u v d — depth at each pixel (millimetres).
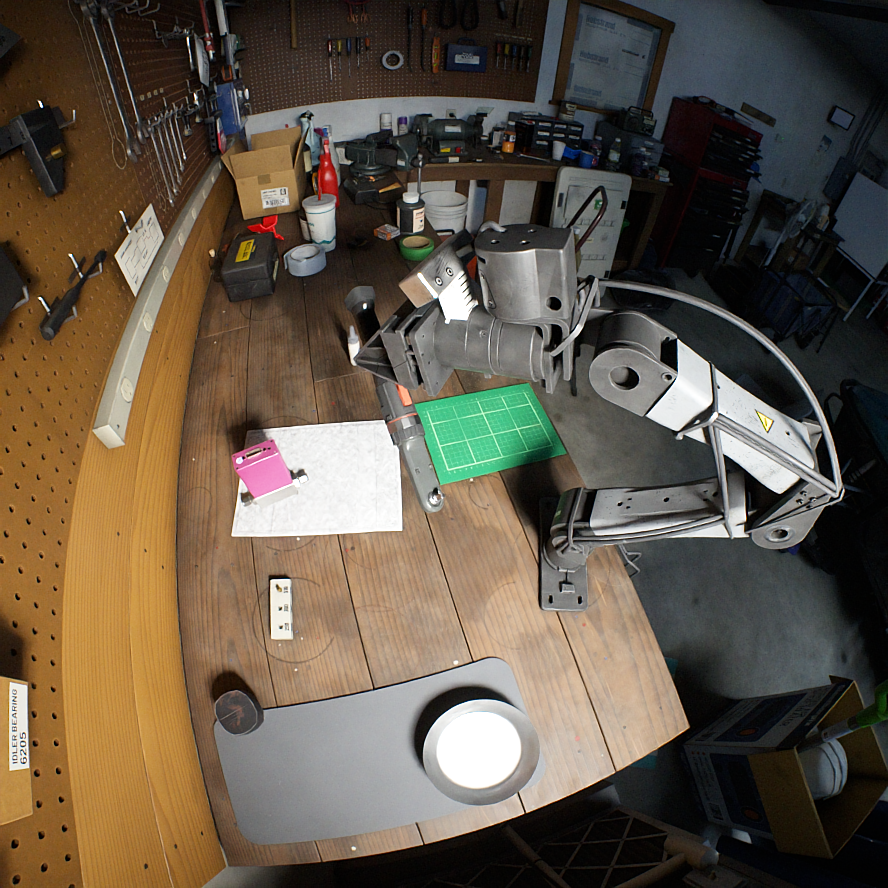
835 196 2722
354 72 1574
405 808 384
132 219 521
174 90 635
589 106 2018
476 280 2469
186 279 820
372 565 591
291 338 869
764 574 1514
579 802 747
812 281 3314
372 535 619
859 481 1326
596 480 1799
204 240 978
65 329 345
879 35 949
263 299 956
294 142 1280
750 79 1760
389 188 1372
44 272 295
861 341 3051
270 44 1294
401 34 1438
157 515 540
